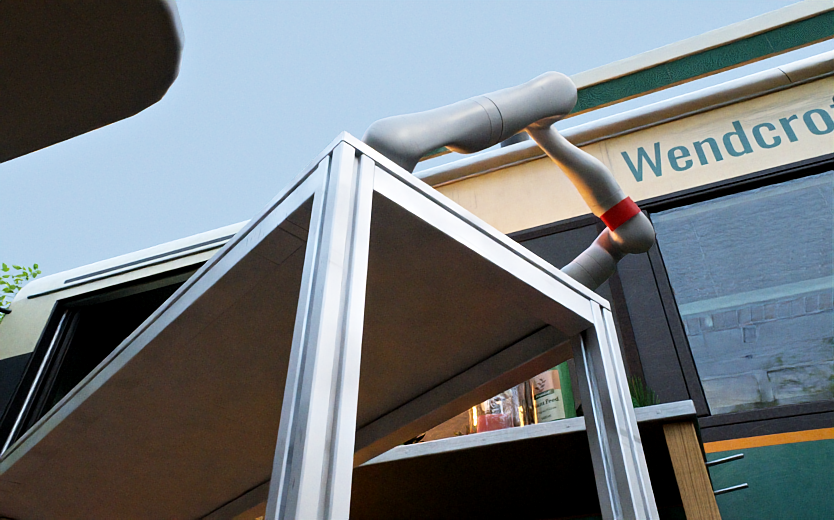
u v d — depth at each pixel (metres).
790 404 1.662
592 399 0.777
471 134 1.130
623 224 1.331
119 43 0.296
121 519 1.399
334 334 0.523
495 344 0.924
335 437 0.478
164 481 1.263
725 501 1.571
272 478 0.470
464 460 1.373
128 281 2.939
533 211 2.326
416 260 0.794
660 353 1.842
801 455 1.575
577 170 1.339
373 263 0.798
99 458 1.190
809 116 2.151
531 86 1.256
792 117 2.173
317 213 0.625
